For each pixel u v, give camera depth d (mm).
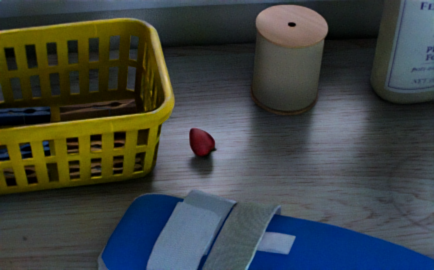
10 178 742
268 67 814
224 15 919
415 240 727
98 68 885
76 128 686
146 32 790
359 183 776
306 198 760
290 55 795
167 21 913
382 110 855
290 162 793
